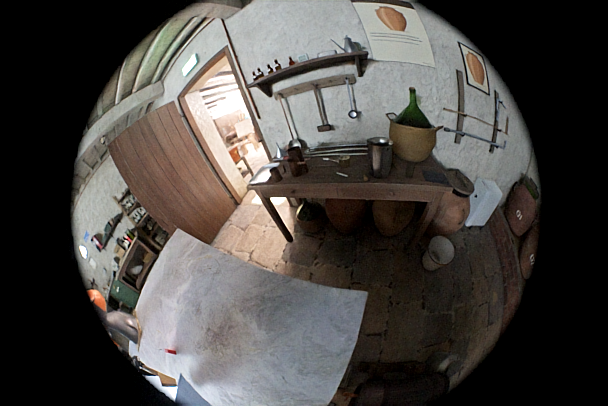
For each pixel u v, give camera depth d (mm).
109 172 823
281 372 190
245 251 1664
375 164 651
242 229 1981
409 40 281
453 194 719
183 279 468
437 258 937
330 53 528
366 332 760
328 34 468
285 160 1192
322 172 887
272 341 264
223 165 2128
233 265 481
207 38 426
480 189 670
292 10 290
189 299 387
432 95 545
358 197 841
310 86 835
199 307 359
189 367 147
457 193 671
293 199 1917
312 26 425
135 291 1122
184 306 361
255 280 418
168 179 1244
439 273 844
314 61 568
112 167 887
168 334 242
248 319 321
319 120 1058
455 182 689
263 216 2062
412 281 919
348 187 765
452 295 638
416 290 849
